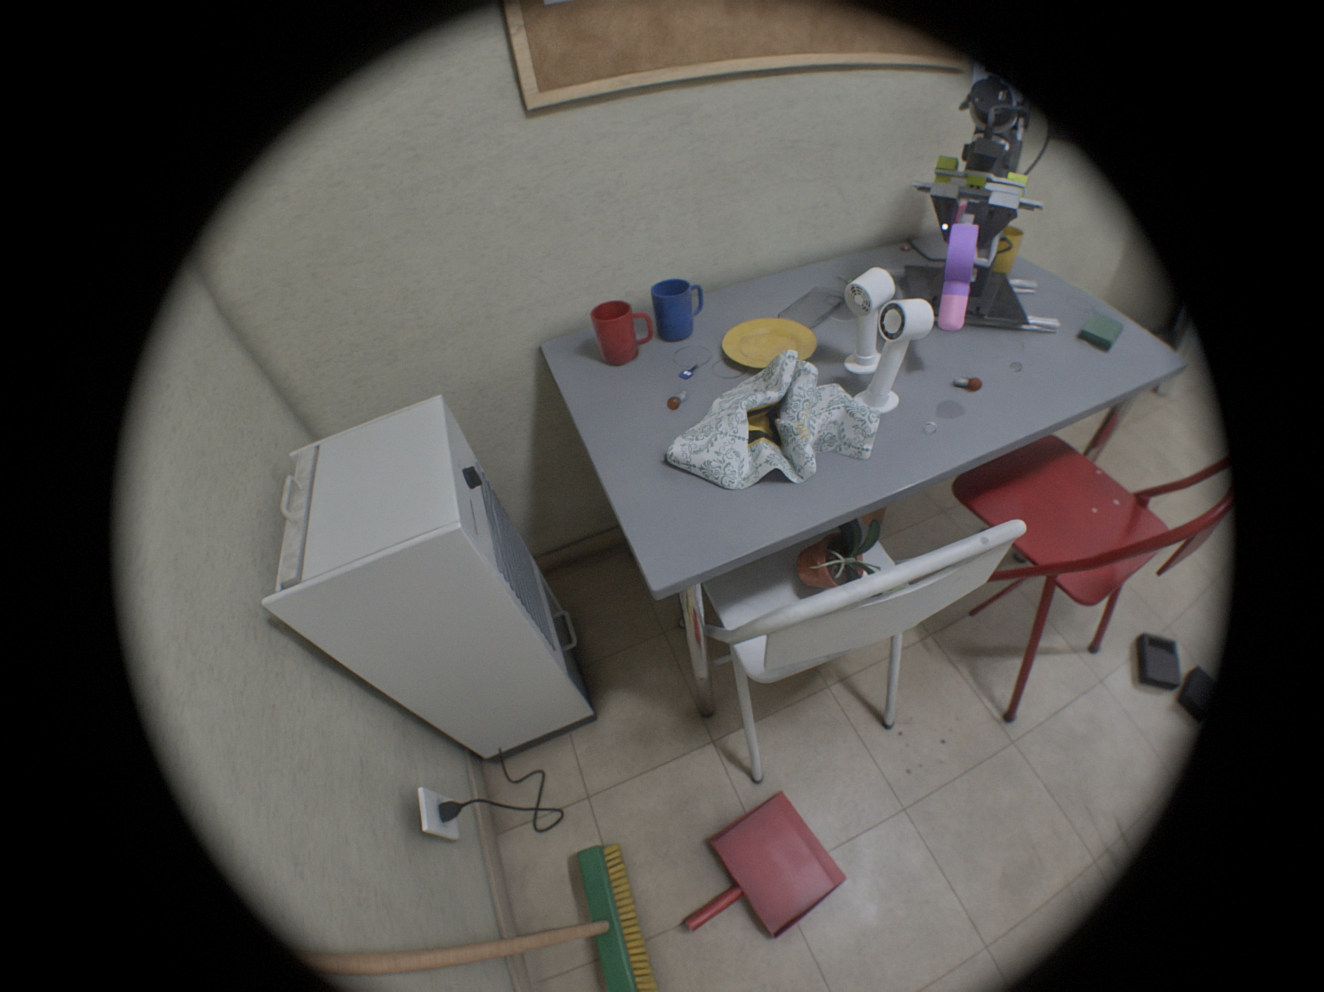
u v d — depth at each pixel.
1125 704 1.101
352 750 0.727
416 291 0.873
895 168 1.041
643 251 0.988
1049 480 1.006
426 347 0.955
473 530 0.697
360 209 0.738
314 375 0.898
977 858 0.960
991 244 0.831
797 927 0.932
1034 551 0.903
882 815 1.045
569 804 1.136
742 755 1.166
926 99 0.933
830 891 0.955
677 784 1.141
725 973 0.894
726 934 0.939
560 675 1.014
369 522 0.657
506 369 1.059
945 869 0.958
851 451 0.719
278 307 0.785
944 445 0.724
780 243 1.086
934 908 0.915
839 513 0.665
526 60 0.664
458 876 0.870
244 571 0.630
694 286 0.953
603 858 0.951
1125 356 0.826
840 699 1.222
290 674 0.651
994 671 1.212
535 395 1.131
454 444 0.790
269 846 0.474
